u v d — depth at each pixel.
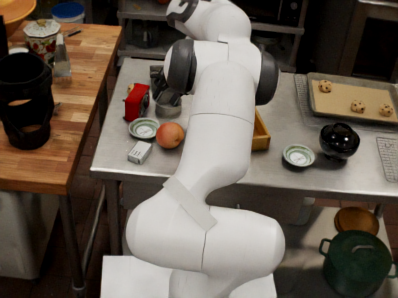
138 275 1.168
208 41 0.967
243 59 0.941
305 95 1.796
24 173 1.390
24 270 2.000
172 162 1.486
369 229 2.187
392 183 1.491
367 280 1.857
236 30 0.984
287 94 1.791
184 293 0.879
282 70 3.391
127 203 1.542
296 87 1.792
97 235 2.397
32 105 1.498
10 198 1.718
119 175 1.450
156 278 1.166
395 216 2.633
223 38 0.980
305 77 1.846
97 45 1.924
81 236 2.385
